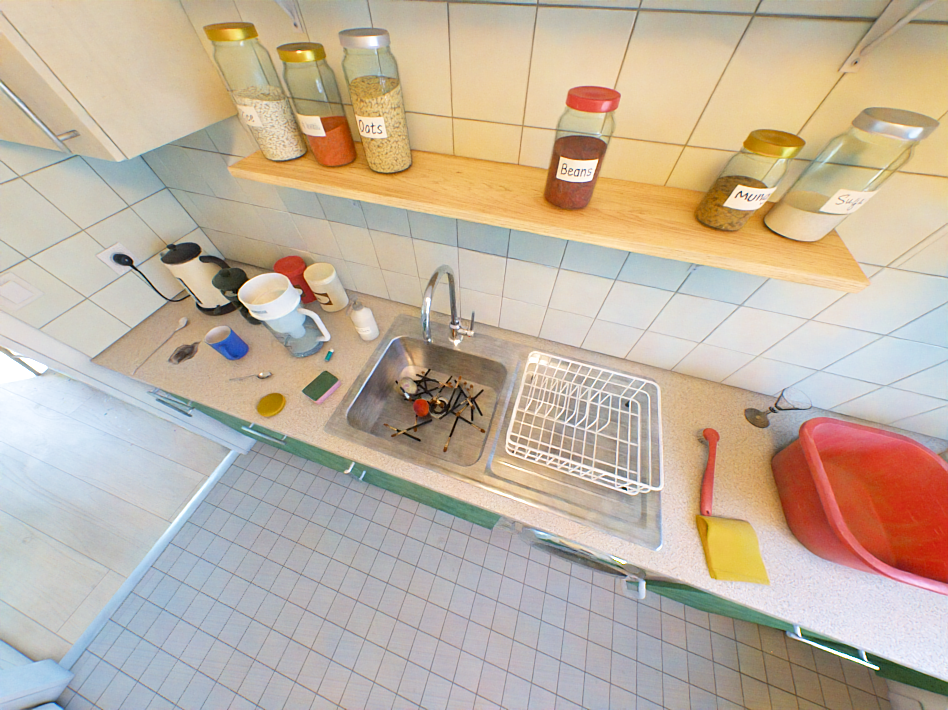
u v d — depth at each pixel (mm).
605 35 448
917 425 824
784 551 681
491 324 1071
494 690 1167
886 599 632
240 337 1044
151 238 1046
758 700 1154
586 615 1298
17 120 571
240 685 1174
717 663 1214
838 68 405
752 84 439
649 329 859
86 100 517
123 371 960
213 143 837
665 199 540
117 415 1837
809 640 652
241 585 1355
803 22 385
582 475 739
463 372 1106
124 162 936
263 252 1172
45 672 1148
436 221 802
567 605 1317
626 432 850
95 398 1905
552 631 1267
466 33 495
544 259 788
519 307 958
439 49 522
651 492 751
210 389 922
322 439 831
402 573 1382
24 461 1674
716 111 473
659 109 492
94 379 1009
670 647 1240
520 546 1445
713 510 730
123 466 1659
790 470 726
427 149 662
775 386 876
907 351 673
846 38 384
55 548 1435
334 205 871
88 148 569
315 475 1636
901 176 464
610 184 573
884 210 501
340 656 1221
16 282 800
